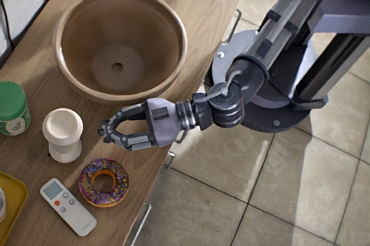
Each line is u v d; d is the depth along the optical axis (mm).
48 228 978
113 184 1030
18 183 997
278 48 993
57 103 1085
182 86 1137
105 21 1117
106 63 1127
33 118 1065
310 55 1976
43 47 1135
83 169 1009
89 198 982
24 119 1009
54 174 1023
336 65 1630
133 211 1013
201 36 1197
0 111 951
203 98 926
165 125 936
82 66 1093
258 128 1959
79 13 1068
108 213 1005
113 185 1010
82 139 1060
